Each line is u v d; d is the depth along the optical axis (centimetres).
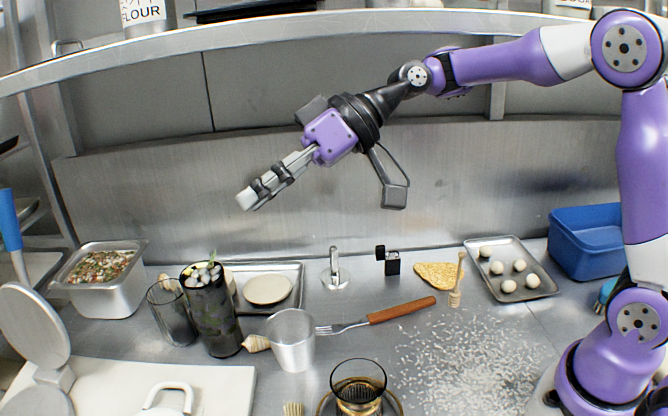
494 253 69.3
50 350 38.4
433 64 35.7
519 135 63.9
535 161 66.3
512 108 67.8
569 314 51.4
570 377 30.8
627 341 24.5
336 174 66.8
